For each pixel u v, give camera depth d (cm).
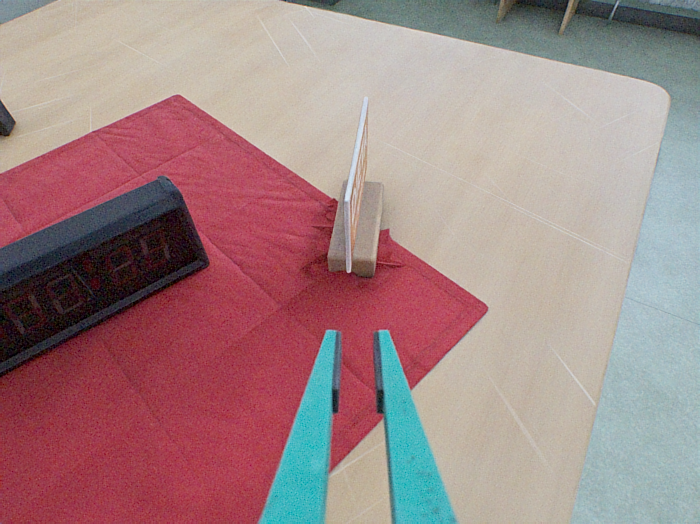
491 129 40.7
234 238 32.8
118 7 61.7
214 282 30.2
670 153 156.7
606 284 29.3
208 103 45.0
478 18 232.2
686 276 122.4
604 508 87.2
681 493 88.4
